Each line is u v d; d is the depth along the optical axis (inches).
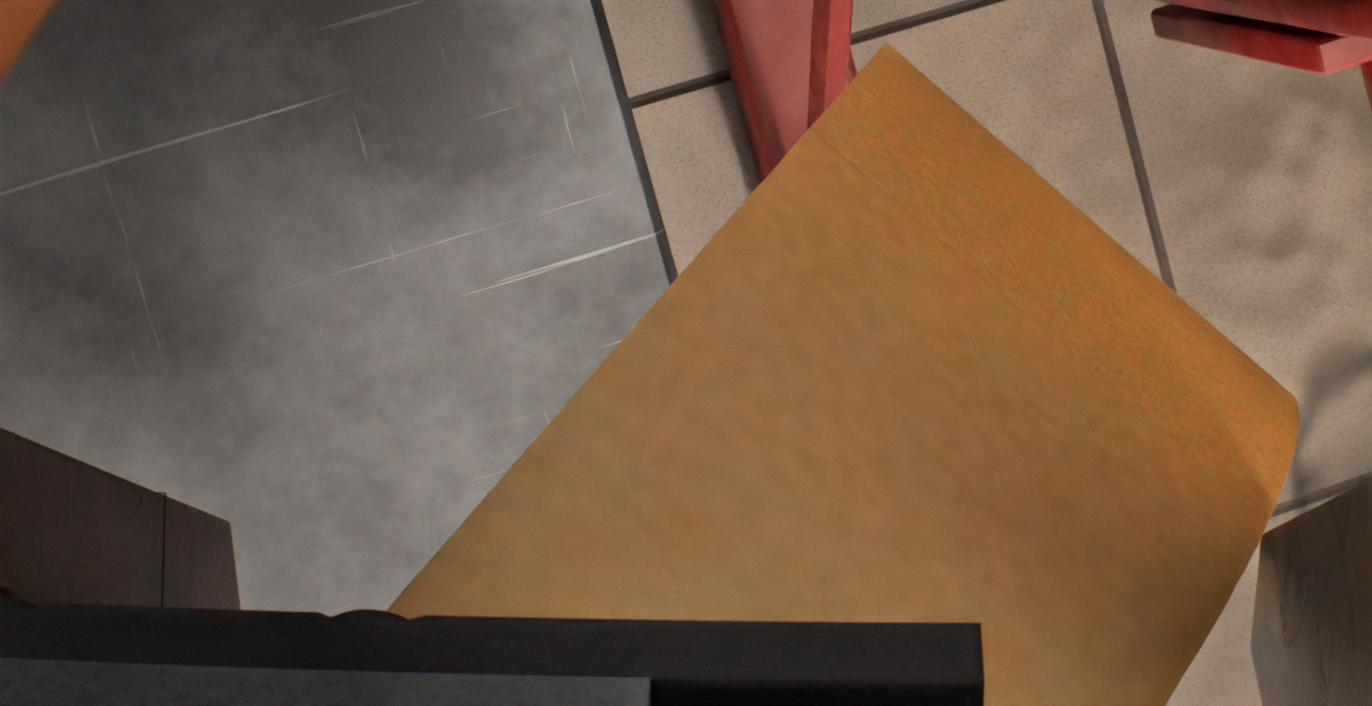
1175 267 55.95
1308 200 56.62
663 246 18.00
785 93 51.87
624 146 17.85
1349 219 56.90
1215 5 24.42
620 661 4.69
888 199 9.09
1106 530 8.74
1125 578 8.68
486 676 4.63
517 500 8.02
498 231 17.67
